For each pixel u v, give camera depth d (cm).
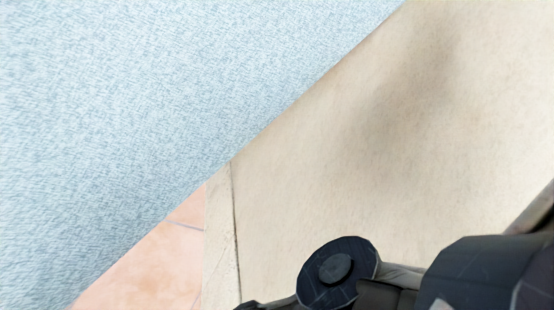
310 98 47.2
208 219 56.9
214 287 43.2
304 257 31.7
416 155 26.3
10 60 16.3
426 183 24.3
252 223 43.7
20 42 16.3
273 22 20.2
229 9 19.3
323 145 38.4
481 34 26.7
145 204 18.8
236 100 19.9
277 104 20.7
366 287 6.2
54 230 17.5
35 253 17.4
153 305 101.7
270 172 46.5
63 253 17.8
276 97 20.6
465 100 24.9
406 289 6.0
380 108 32.9
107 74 17.6
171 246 101.7
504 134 21.2
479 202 20.5
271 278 34.4
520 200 18.6
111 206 18.2
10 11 16.1
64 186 17.5
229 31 19.4
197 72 19.1
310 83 21.4
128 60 17.9
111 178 18.1
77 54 17.1
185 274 103.8
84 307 96.3
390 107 31.7
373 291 6.1
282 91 20.7
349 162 33.0
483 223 19.7
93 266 18.3
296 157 42.3
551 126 19.2
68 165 17.4
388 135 30.1
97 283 96.5
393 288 6.0
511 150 20.4
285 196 40.0
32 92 16.7
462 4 30.2
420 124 27.5
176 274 102.9
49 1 16.6
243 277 39.1
